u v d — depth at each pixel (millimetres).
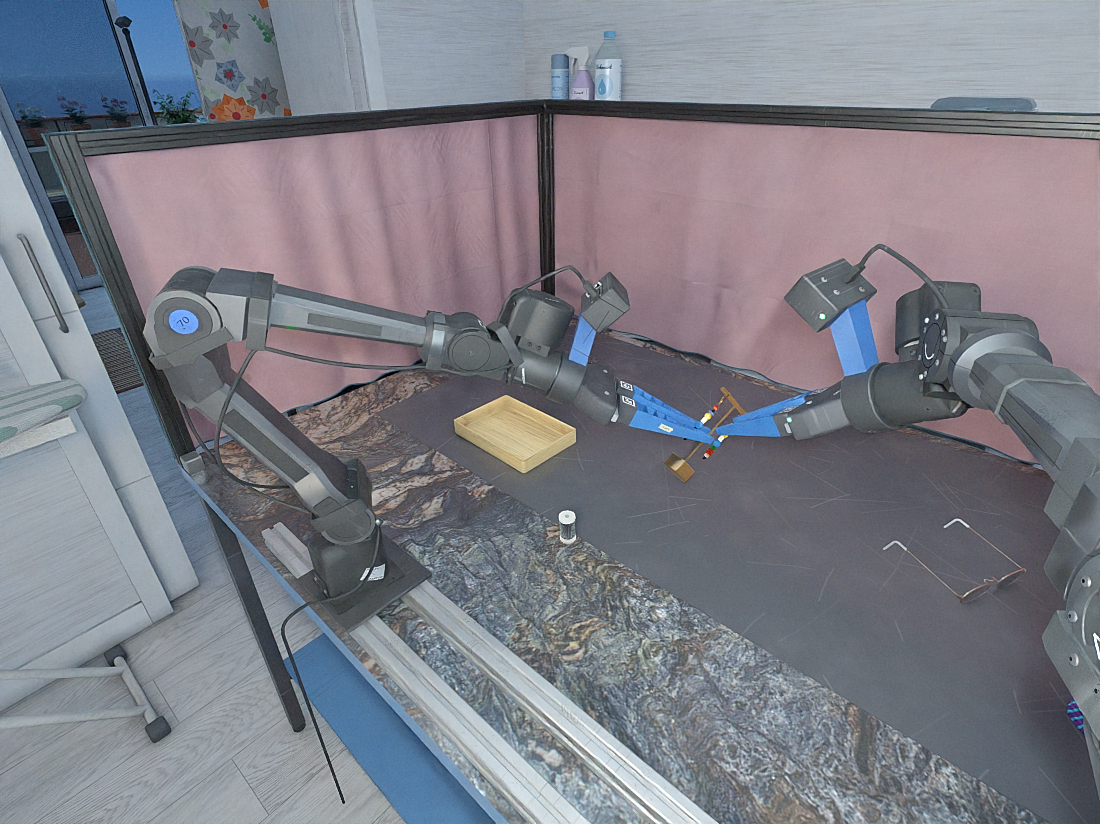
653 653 717
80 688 1600
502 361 668
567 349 1486
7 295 1296
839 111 1002
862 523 910
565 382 682
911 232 1041
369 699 1314
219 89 2050
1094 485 236
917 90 1458
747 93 1720
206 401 590
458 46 1957
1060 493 272
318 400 1268
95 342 3647
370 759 1200
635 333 1559
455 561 856
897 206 1042
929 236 1022
